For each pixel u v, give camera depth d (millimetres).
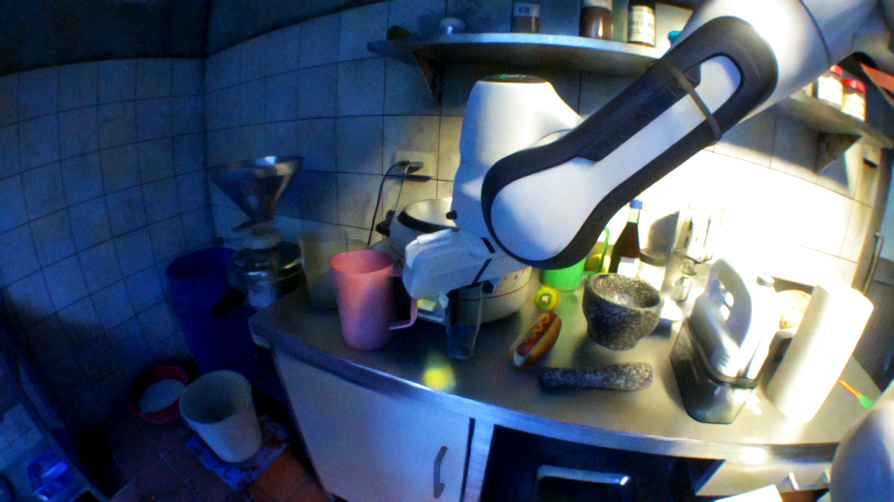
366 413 583
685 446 366
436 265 404
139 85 911
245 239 935
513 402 456
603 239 912
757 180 685
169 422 1035
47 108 511
